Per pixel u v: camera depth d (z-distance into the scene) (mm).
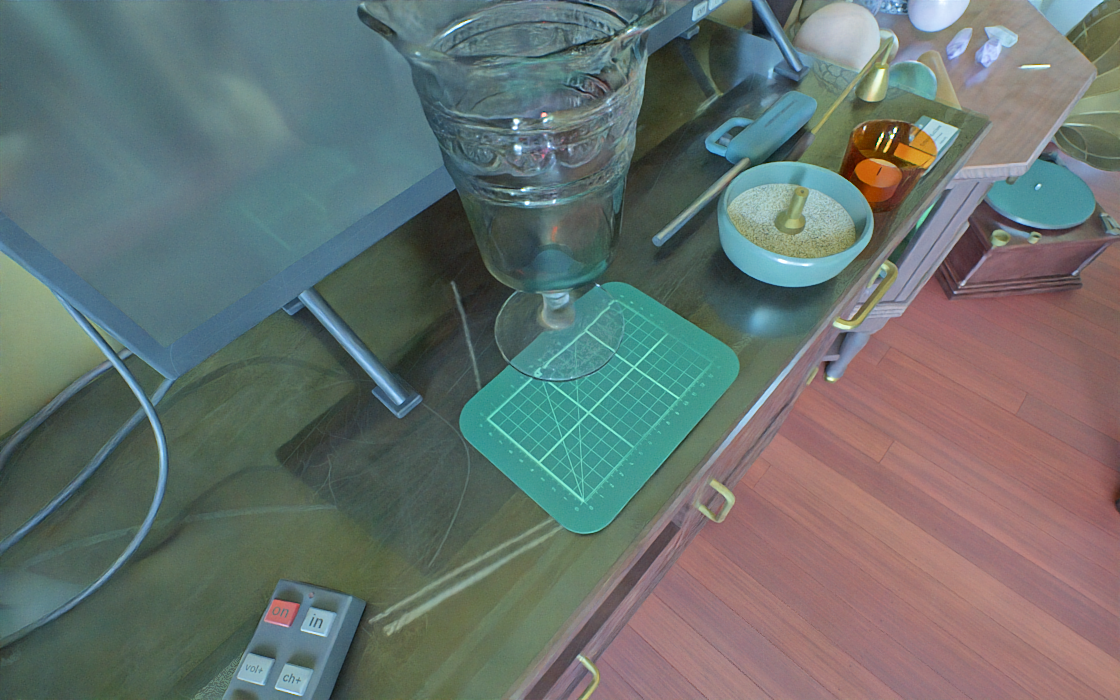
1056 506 1108
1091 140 1288
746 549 1091
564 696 861
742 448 791
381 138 339
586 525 338
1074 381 1256
